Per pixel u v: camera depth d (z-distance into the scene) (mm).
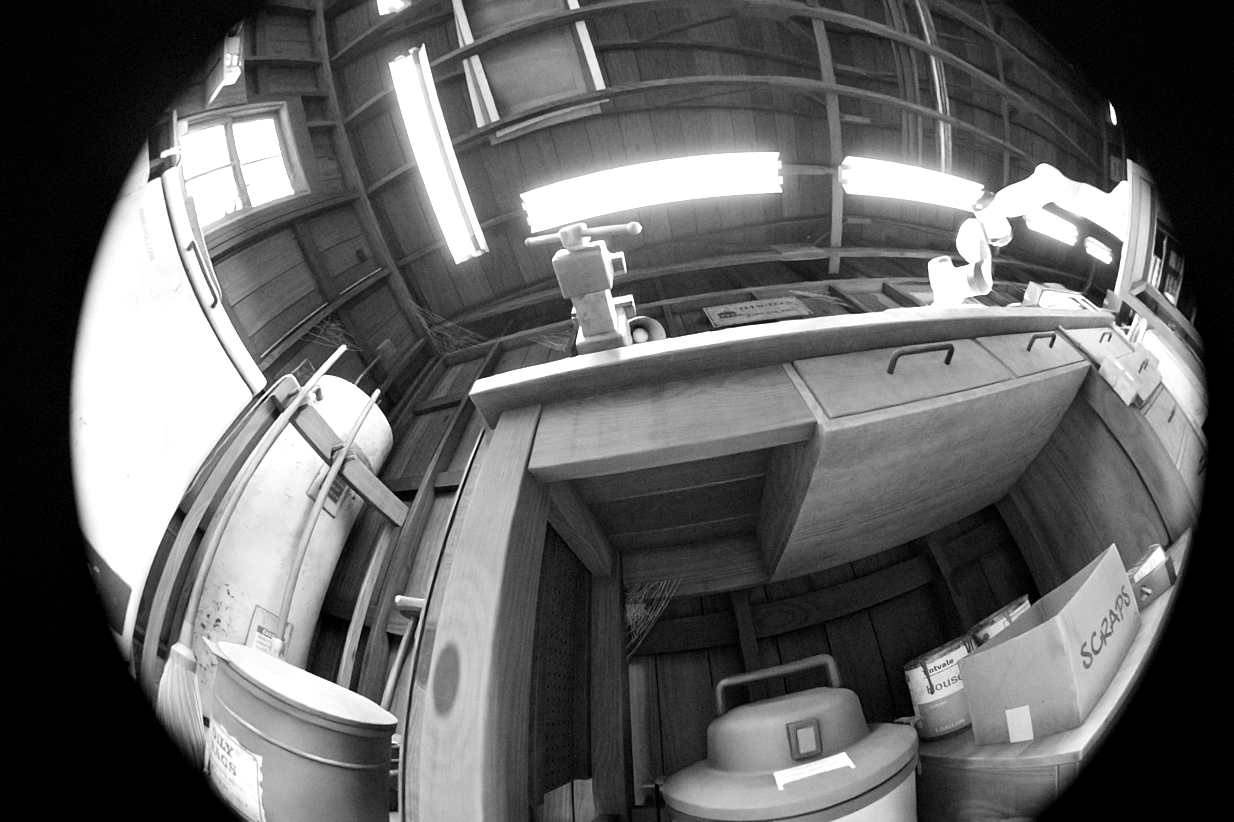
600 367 445
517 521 342
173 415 206
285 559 532
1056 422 383
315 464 739
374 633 751
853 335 418
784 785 156
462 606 261
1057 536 385
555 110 1331
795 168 1512
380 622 793
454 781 130
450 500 1286
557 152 1875
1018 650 156
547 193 1262
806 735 198
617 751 440
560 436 425
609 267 455
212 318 304
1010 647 172
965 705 240
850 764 151
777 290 2030
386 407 1748
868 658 585
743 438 374
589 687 557
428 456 1546
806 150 2406
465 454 1496
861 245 2843
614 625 658
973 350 380
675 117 1942
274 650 288
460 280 2193
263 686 107
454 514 369
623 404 449
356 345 1479
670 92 1782
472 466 428
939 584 607
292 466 663
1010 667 157
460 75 1171
